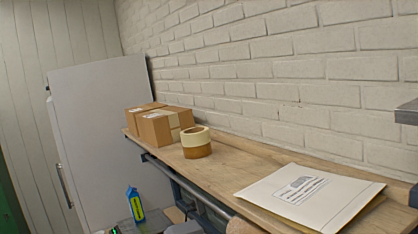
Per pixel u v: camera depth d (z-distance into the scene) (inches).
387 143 26.17
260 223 26.60
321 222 22.30
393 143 25.59
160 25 67.35
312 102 33.40
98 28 99.26
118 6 96.77
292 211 24.72
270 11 35.68
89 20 97.49
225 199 31.78
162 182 83.62
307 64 32.61
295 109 36.14
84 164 73.18
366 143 28.33
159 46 71.38
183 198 82.94
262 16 37.33
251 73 42.12
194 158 44.97
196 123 62.61
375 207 24.28
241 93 45.45
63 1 92.59
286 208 25.36
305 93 33.98
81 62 97.83
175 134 55.32
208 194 66.46
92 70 72.09
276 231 24.59
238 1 40.77
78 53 97.03
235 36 43.18
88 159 73.57
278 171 32.77
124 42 99.34
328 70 30.26
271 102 40.10
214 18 46.95
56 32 92.78
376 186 25.04
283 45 35.14
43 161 94.57
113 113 75.62
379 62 24.83
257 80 41.60
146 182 81.42
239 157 42.77
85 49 97.99
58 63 94.23
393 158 25.67
